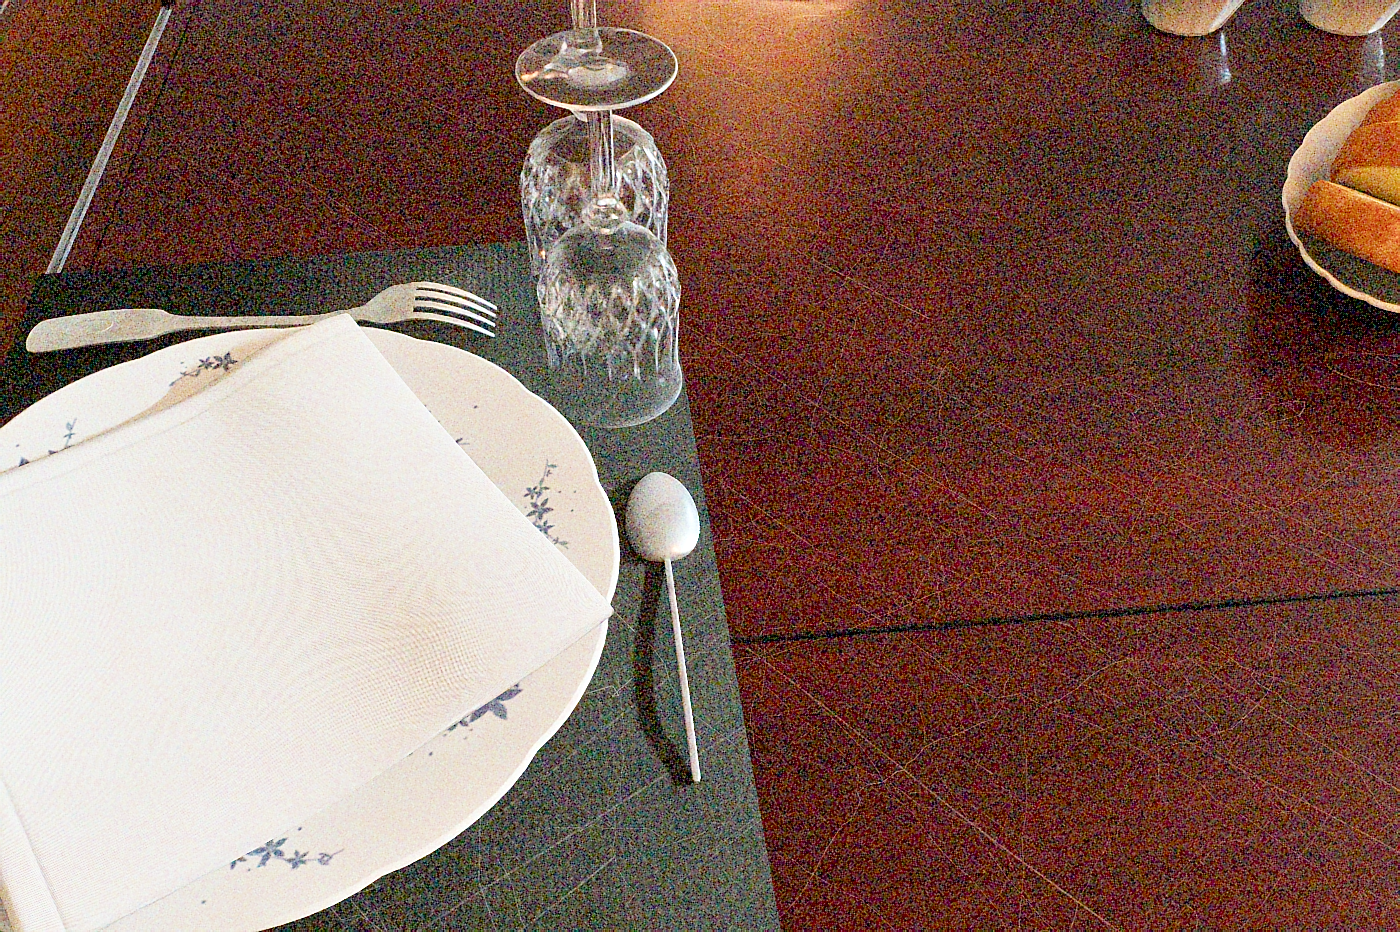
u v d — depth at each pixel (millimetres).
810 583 461
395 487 459
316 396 486
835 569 465
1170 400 531
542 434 480
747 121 687
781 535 477
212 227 615
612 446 506
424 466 466
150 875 350
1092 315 571
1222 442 513
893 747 412
